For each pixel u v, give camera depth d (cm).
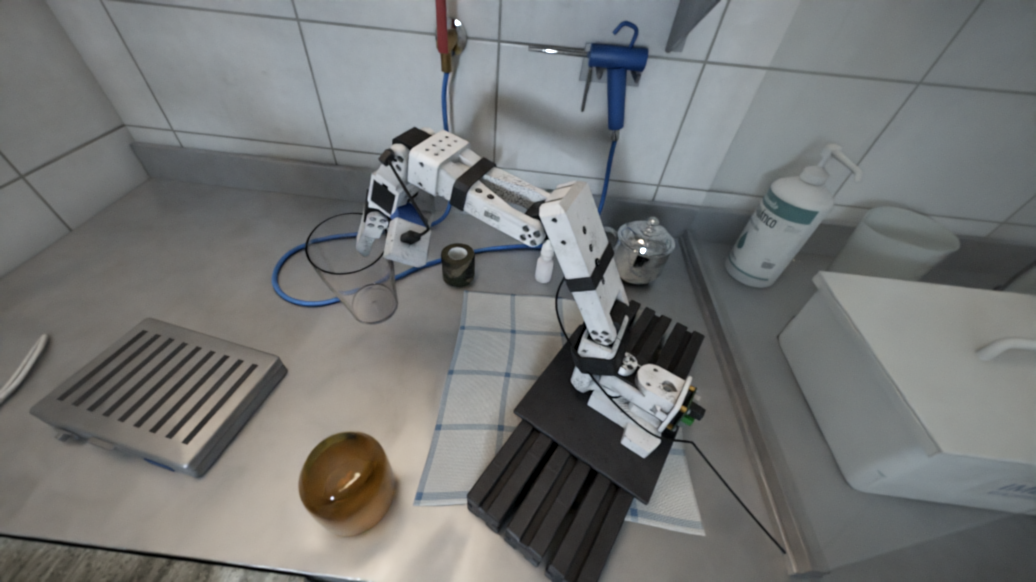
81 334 52.3
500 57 58.7
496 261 68.1
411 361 52.7
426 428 46.3
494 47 57.8
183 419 42.0
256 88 65.7
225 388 44.8
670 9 52.6
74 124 65.3
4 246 58.4
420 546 38.0
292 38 59.8
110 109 70.4
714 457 46.1
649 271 62.1
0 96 56.1
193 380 45.2
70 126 64.8
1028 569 40.2
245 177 76.6
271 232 69.6
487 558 37.7
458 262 59.9
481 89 62.1
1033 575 39.9
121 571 35.3
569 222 29.5
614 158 67.9
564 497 38.1
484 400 49.2
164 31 61.0
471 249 62.2
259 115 69.0
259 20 58.6
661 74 58.1
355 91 64.4
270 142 72.5
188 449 39.9
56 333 52.1
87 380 44.4
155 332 49.5
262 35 59.9
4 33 55.8
